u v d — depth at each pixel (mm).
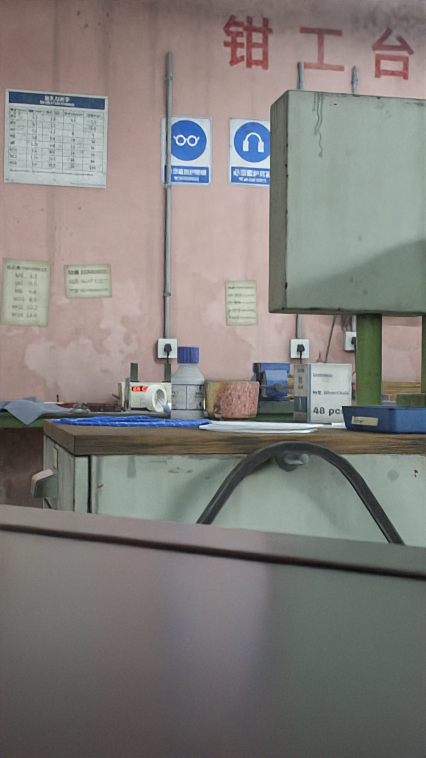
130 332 4994
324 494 1131
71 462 1100
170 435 1096
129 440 1087
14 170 4877
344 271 1935
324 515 1131
